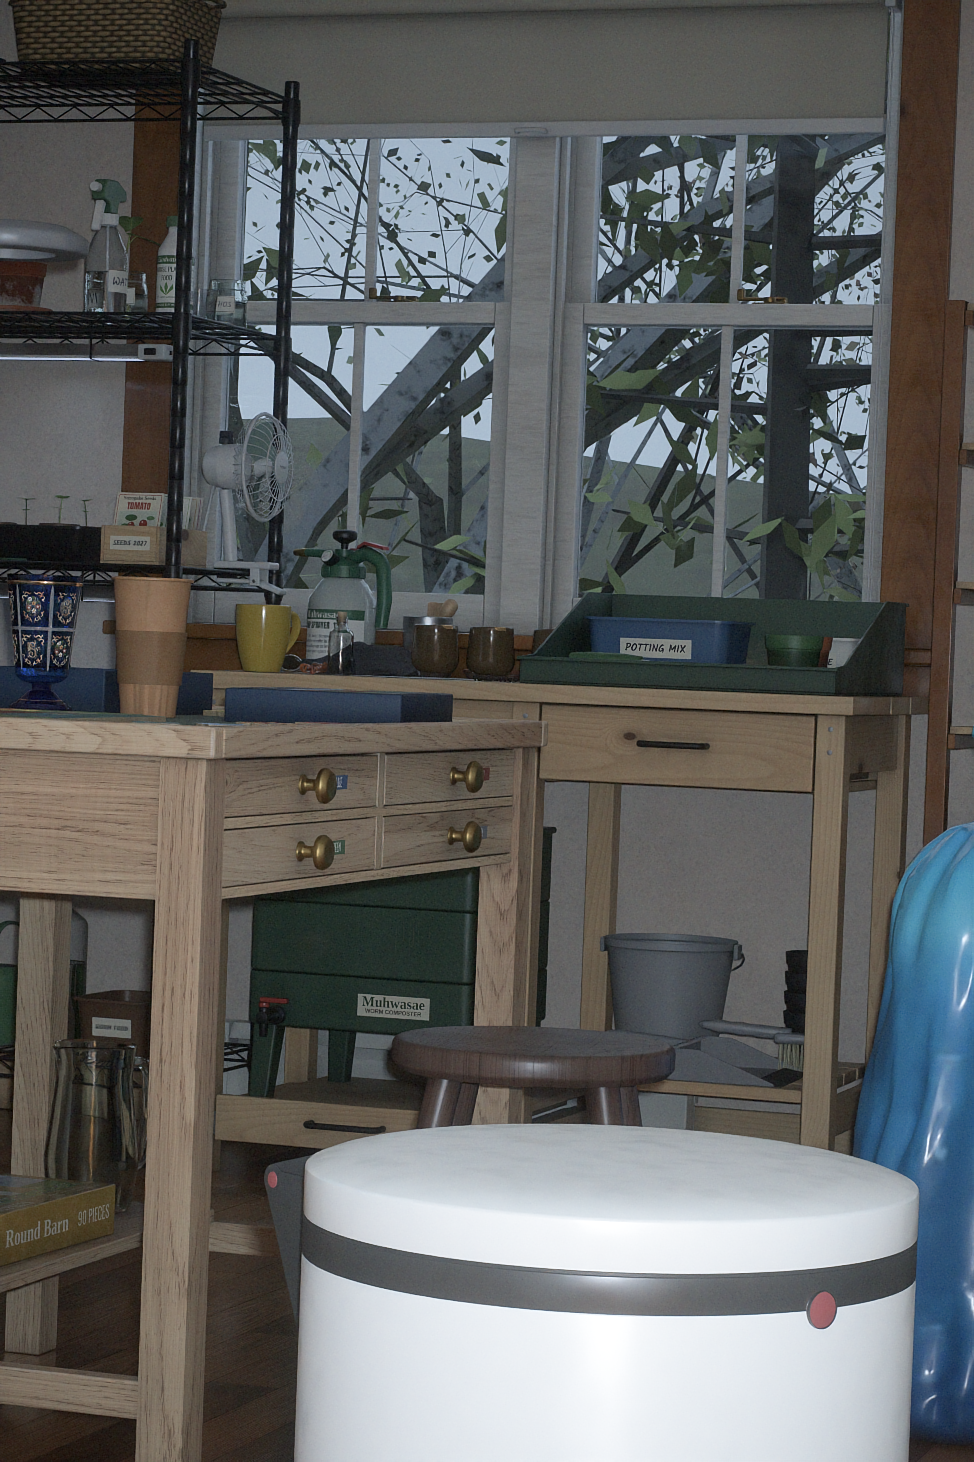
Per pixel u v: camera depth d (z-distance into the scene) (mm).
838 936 5489
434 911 5696
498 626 6268
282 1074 6276
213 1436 3903
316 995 5762
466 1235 1680
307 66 6326
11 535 6016
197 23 6022
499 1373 1674
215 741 3262
